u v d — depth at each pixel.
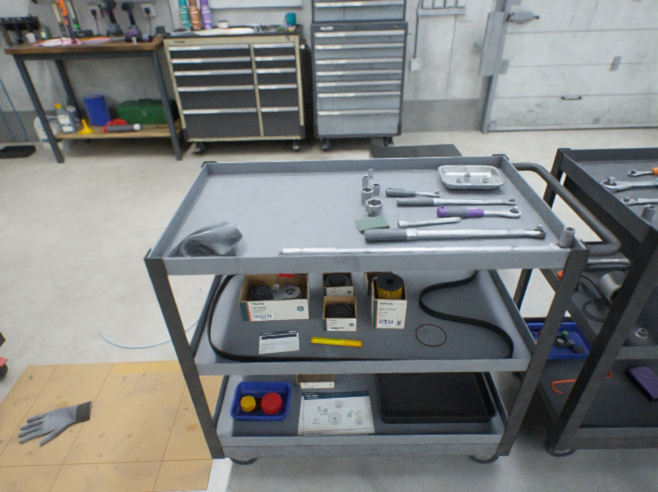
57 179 3.262
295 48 3.050
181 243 0.869
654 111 3.733
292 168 1.240
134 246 2.454
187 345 0.975
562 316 0.917
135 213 2.780
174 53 3.072
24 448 1.433
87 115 3.830
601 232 0.901
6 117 3.843
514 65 3.521
